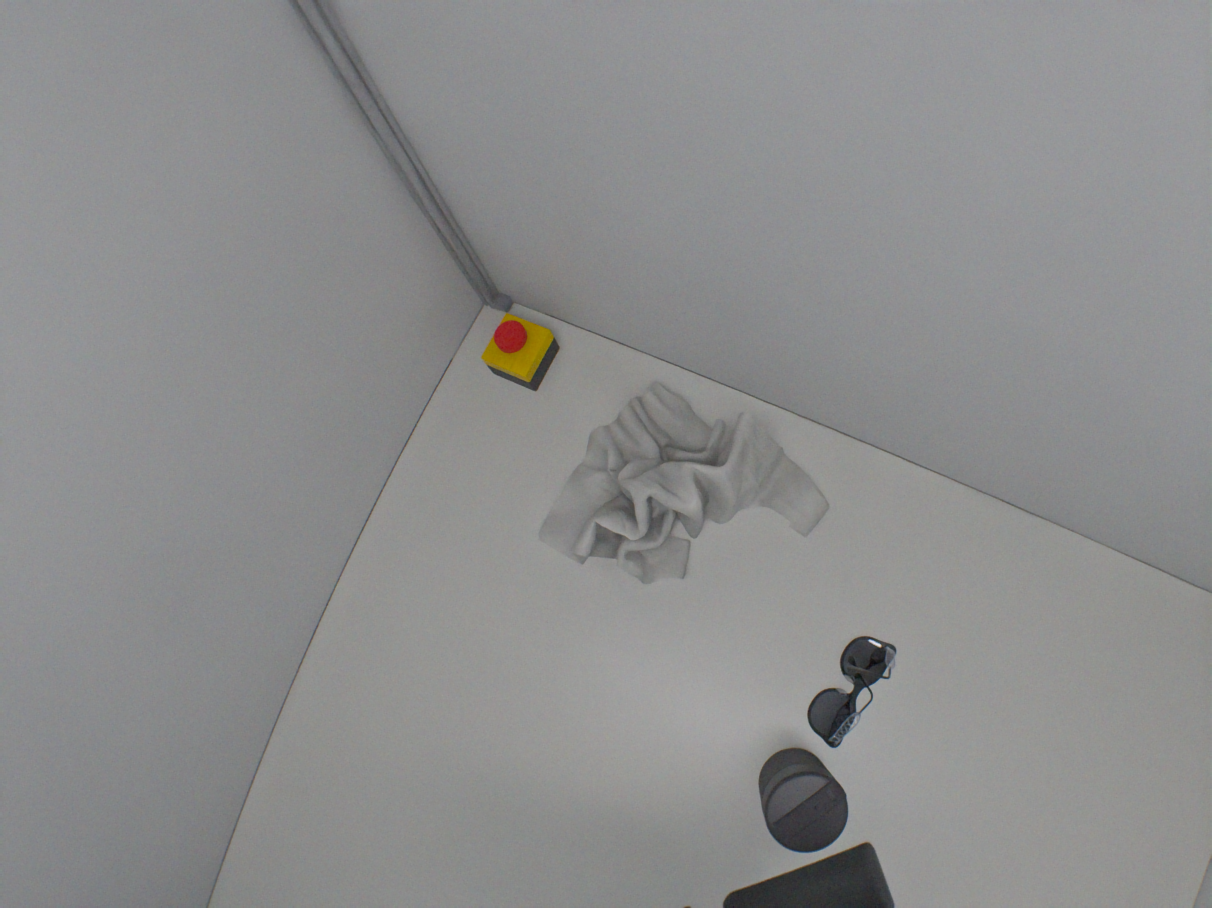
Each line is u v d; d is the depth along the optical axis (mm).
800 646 783
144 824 540
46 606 387
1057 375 524
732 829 726
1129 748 746
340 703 755
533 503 825
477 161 583
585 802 732
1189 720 754
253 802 716
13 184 275
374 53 472
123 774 501
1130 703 761
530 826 723
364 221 608
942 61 307
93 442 398
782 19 323
